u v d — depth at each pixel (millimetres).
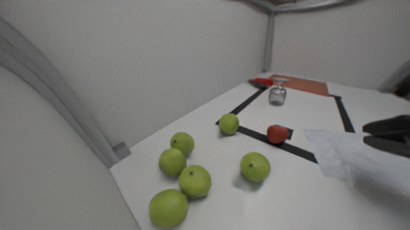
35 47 173
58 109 199
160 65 382
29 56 161
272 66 1122
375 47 633
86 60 231
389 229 171
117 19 246
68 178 109
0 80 127
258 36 853
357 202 200
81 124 243
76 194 104
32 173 79
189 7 374
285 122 451
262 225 196
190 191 210
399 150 148
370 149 301
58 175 98
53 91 189
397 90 1677
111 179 268
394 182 225
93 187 149
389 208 191
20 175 73
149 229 199
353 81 764
